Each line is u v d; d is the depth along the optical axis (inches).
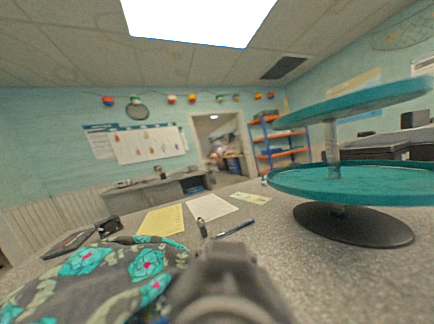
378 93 5.55
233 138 189.43
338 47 66.42
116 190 55.56
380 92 5.53
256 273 3.66
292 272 6.97
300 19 46.81
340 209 9.99
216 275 3.03
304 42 58.57
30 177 54.77
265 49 58.43
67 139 60.96
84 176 64.22
